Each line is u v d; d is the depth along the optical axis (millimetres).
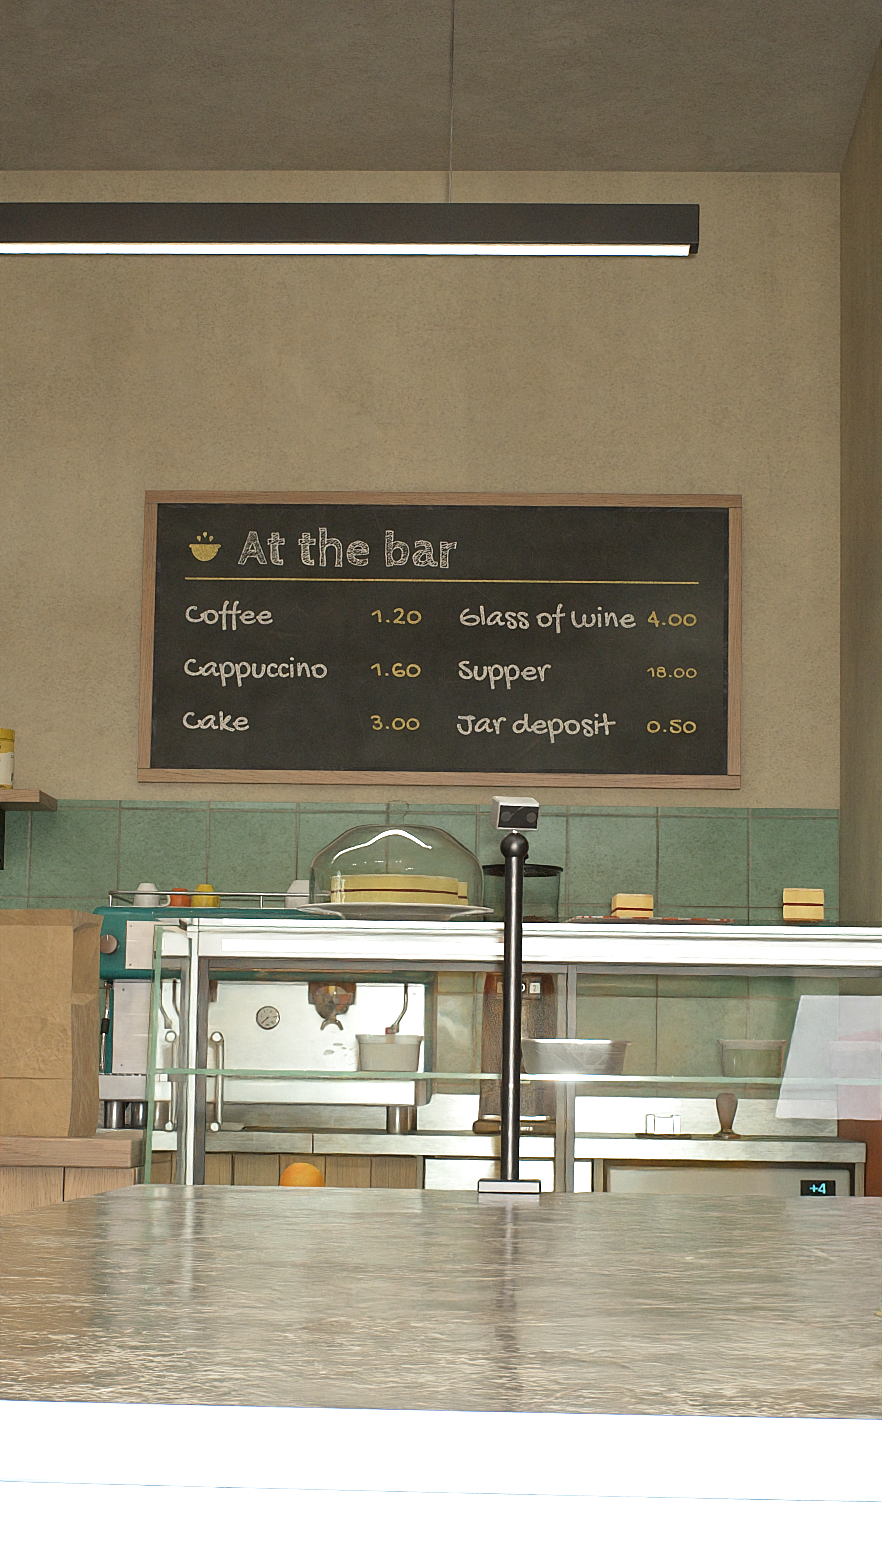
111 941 5943
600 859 6427
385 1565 932
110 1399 940
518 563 6489
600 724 6444
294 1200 2507
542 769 6440
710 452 6518
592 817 6437
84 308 6614
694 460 6518
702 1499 929
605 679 6454
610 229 4707
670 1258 1757
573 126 6285
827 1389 1008
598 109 6172
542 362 6555
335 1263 1658
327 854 6454
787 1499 920
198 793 6490
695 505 6479
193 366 6589
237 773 6463
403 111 6206
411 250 4750
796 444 6511
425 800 6467
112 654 6530
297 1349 1127
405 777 6446
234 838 6467
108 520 6562
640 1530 929
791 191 6570
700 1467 921
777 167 6541
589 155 6481
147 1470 929
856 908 6025
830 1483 918
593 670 6457
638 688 6449
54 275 6624
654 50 5811
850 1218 2330
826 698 6451
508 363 6558
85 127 6342
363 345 6577
